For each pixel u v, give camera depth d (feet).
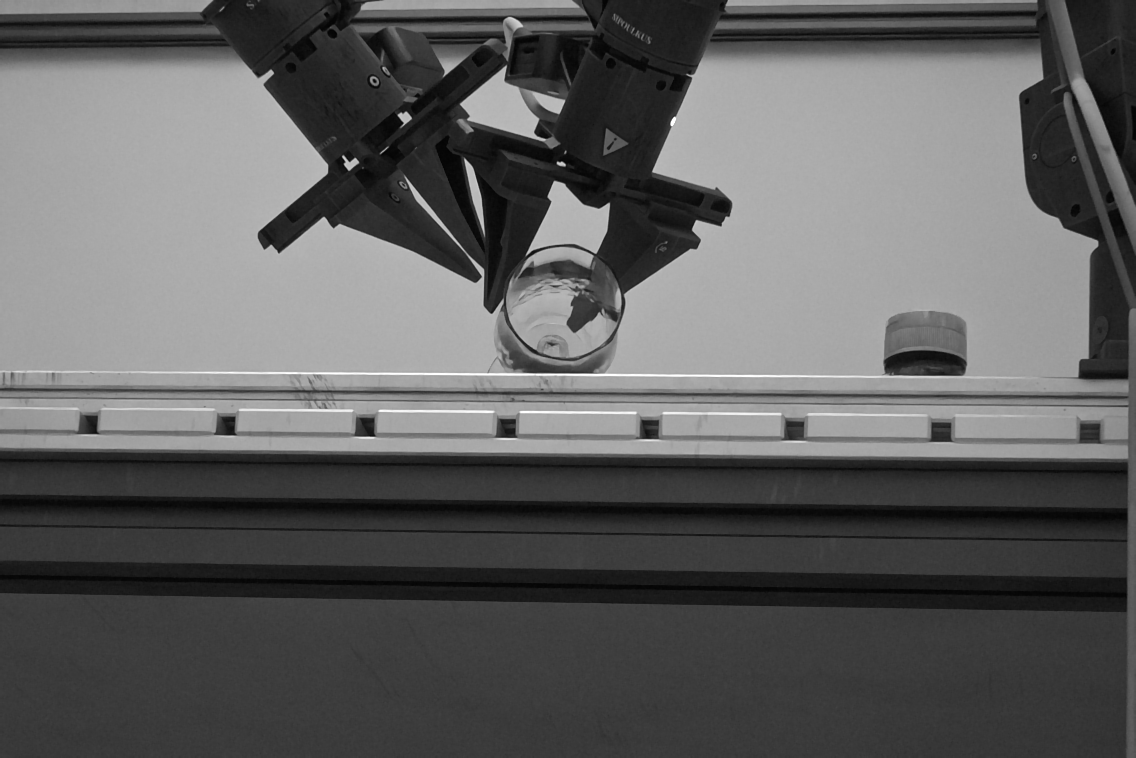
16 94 8.362
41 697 6.029
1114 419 4.417
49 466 4.655
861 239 7.927
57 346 8.153
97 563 4.606
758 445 4.478
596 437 4.518
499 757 6.277
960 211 7.911
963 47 8.026
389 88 5.875
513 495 4.544
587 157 5.745
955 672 5.485
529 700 5.838
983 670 5.463
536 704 5.862
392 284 8.070
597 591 4.591
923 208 7.926
